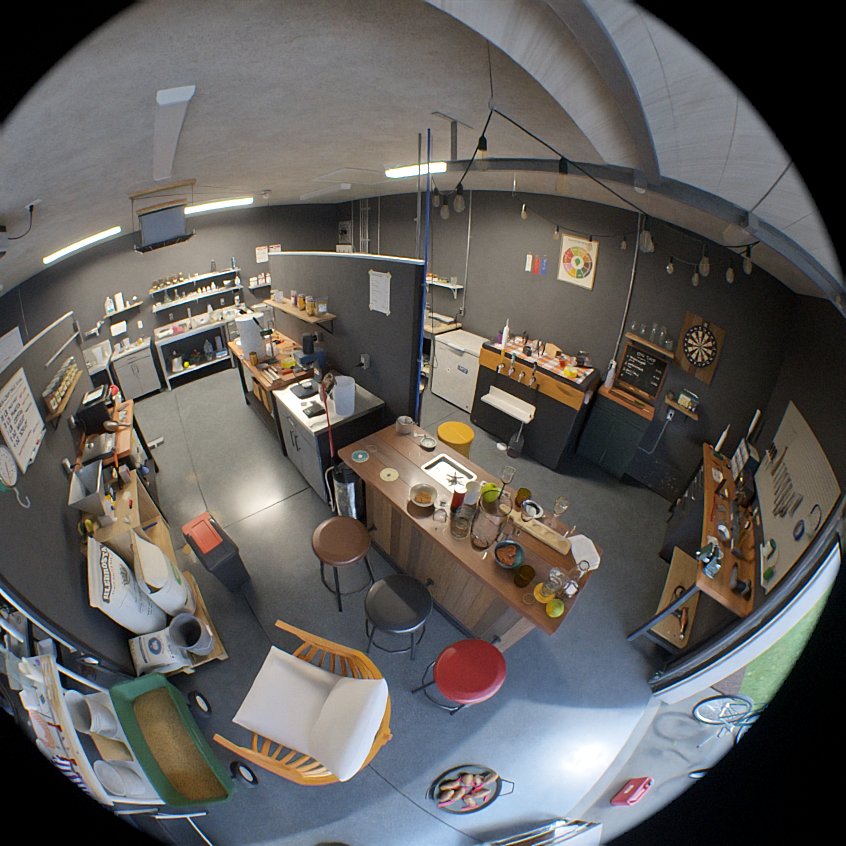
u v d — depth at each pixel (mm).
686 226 1349
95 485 1392
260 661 1426
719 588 731
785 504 527
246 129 991
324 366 2513
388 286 1946
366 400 2452
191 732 642
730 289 1257
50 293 2448
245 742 899
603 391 2620
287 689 1001
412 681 1388
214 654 1314
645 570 1787
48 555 756
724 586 720
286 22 240
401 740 1037
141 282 3664
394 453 1815
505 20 120
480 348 3202
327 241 5618
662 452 2397
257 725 805
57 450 1290
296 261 2841
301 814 493
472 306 3921
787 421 723
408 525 1790
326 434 2198
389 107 929
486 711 1158
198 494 2616
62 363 1644
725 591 690
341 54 457
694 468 1970
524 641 1545
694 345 1796
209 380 4670
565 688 1170
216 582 1880
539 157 1345
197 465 2960
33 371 1079
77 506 1124
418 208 1572
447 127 1148
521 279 3200
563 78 237
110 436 1810
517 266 3167
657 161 369
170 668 1088
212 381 4636
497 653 1045
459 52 419
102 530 1326
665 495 2426
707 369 1740
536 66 230
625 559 1939
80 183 681
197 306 4570
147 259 3556
